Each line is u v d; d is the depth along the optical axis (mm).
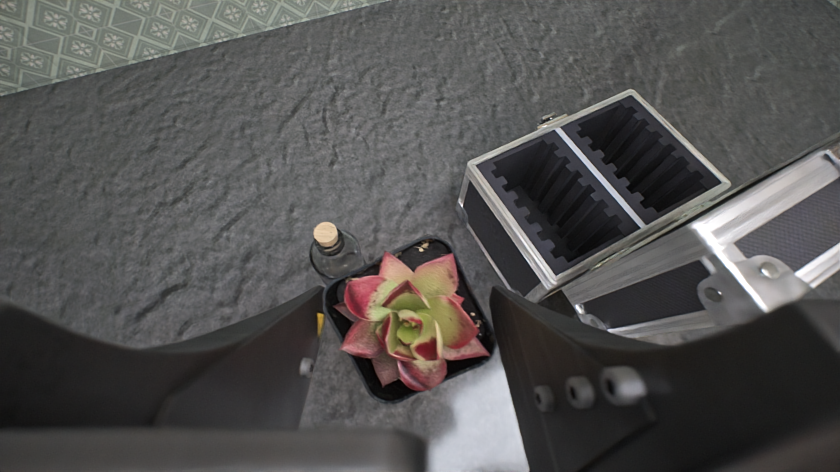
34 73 412
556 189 321
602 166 297
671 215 276
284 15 466
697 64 462
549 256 263
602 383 64
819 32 493
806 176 148
